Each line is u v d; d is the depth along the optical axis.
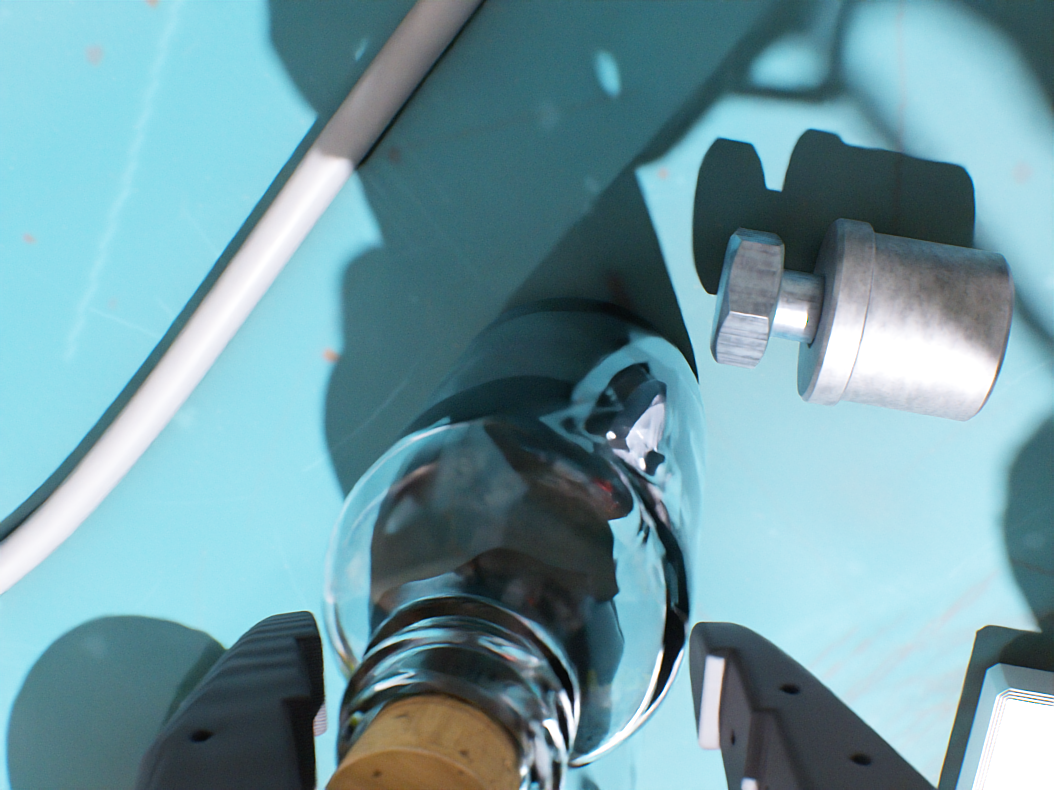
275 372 0.189
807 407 0.176
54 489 0.202
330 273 0.182
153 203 0.184
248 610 0.203
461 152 0.174
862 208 0.167
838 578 0.184
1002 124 0.160
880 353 0.148
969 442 0.174
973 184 0.163
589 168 0.171
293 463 0.193
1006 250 0.165
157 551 0.203
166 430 0.195
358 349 0.186
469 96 0.171
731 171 0.168
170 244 0.185
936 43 0.159
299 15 0.171
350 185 0.178
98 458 0.191
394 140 0.175
